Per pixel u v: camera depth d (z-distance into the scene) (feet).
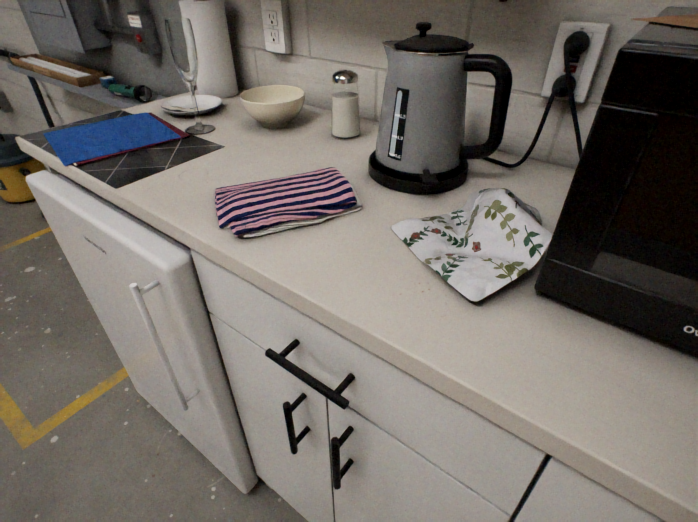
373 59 2.987
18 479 3.858
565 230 1.352
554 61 2.240
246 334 2.189
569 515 1.303
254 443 3.124
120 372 4.841
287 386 2.192
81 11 4.586
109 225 2.381
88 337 5.284
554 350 1.361
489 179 2.388
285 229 1.948
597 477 1.107
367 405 1.758
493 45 2.458
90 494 3.750
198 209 2.115
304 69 3.419
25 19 6.073
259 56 3.658
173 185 2.334
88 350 5.111
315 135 2.969
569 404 1.198
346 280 1.654
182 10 3.354
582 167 1.228
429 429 1.554
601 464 1.076
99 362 4.960
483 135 2.762
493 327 1.445
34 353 5.074
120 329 3.410
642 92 1.055
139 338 3.146
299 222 1.953
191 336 2.377
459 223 1.982
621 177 1.178
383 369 1.547
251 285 1.876
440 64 1.931
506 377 1.275
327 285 1.629
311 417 2.198
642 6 1.977
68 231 2.880
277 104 2.864
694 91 0.994
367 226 1.980
